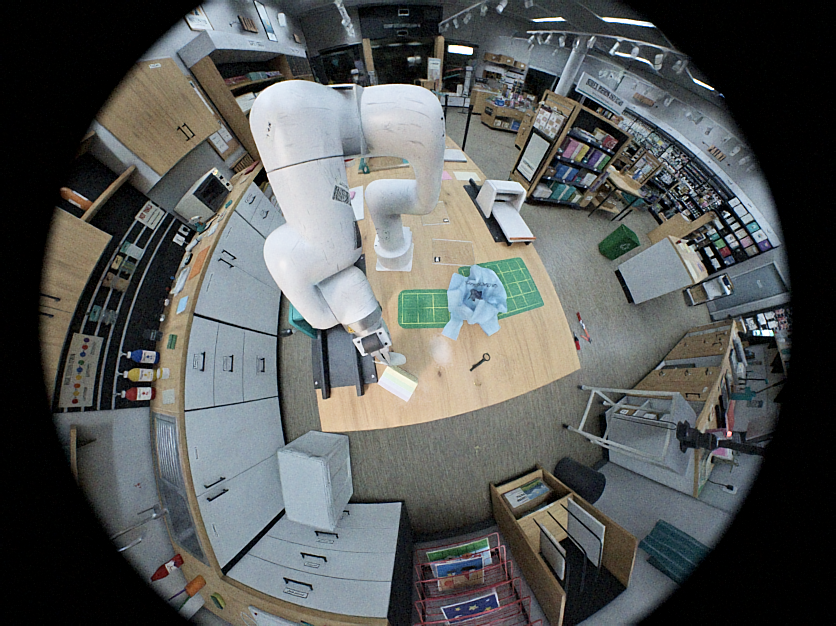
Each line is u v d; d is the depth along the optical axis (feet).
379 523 2.268
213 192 2.406
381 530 2.075
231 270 2.784
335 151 0.316
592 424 3.463
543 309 1.610
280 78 3.422
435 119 0.342
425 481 3.350
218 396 2.027
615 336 4.297
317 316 0.659
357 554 1.479
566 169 4.278
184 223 2.141
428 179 0.625
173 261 1.980
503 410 3.867
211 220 2.569
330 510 2.116
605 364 4.021
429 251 1.836
